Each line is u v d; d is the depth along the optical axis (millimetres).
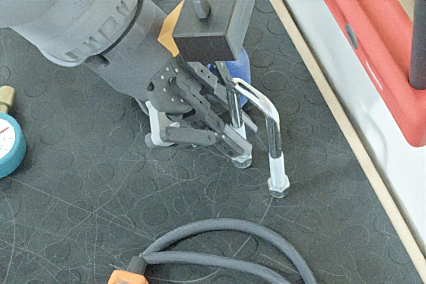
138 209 1008
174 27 861
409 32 674
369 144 1047
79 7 843
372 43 673
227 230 988
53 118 1074
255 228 976
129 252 985
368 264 956
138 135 1053
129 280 935
